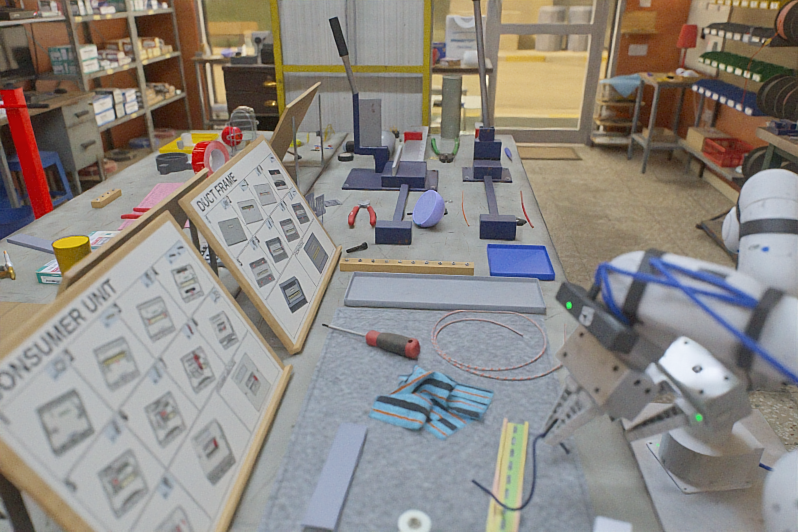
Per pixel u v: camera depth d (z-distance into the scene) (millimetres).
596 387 685
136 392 687
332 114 2780
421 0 2539
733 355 586
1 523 729
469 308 1188
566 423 724
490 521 712
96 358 657
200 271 902
